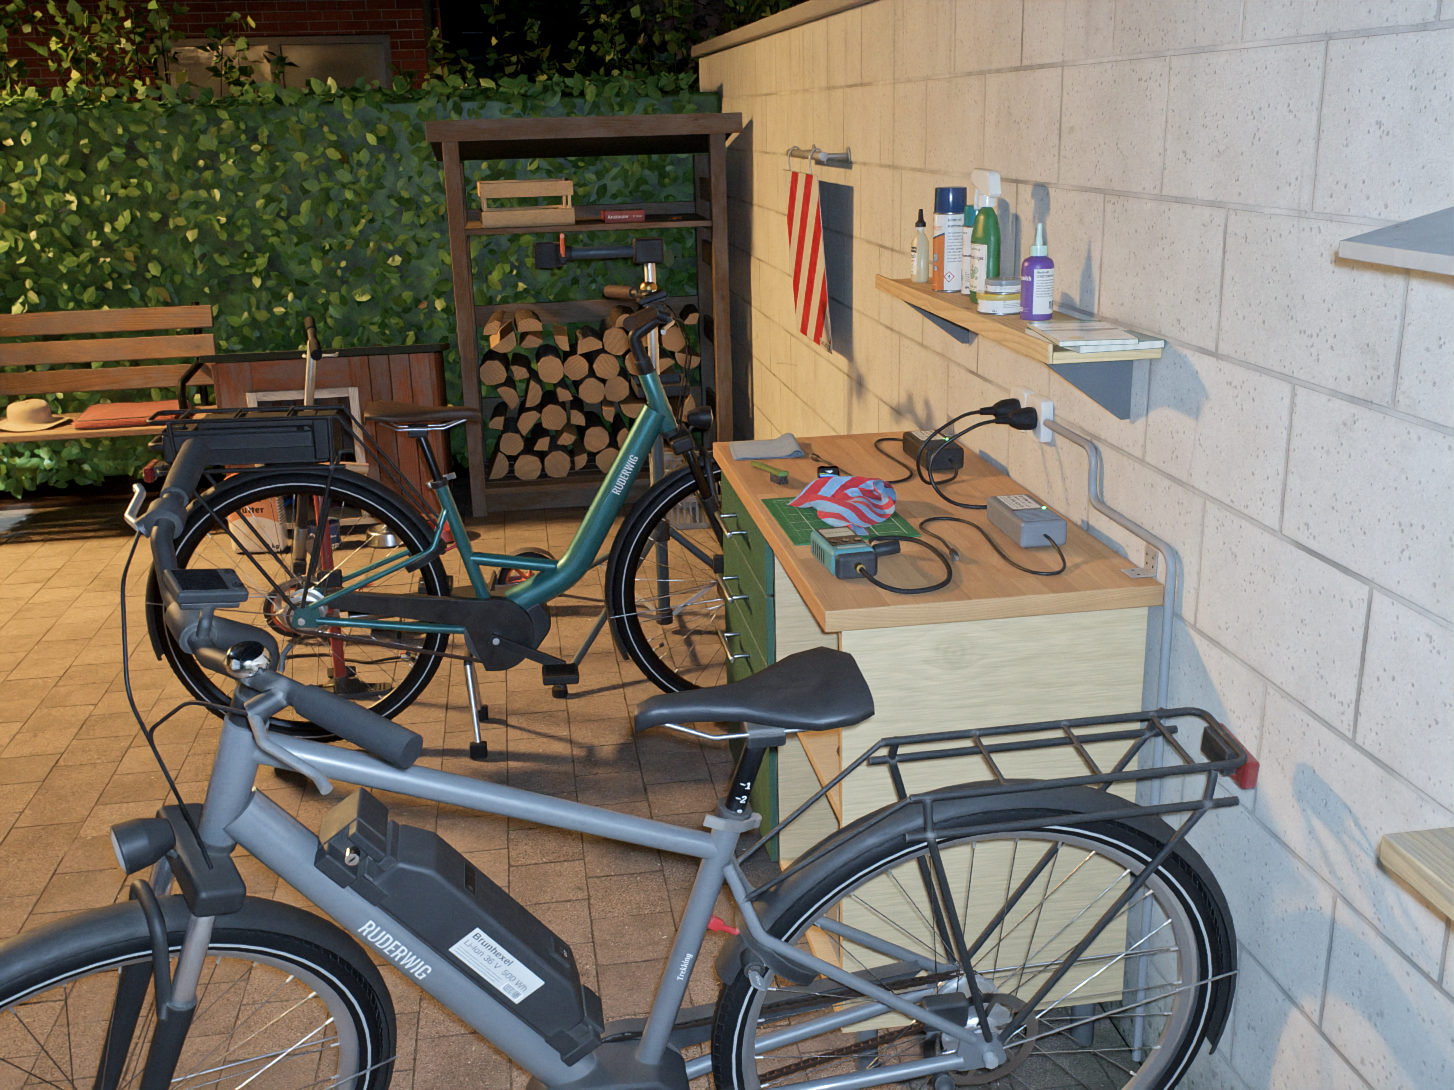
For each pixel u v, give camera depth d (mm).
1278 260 1747
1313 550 1714
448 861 1650
